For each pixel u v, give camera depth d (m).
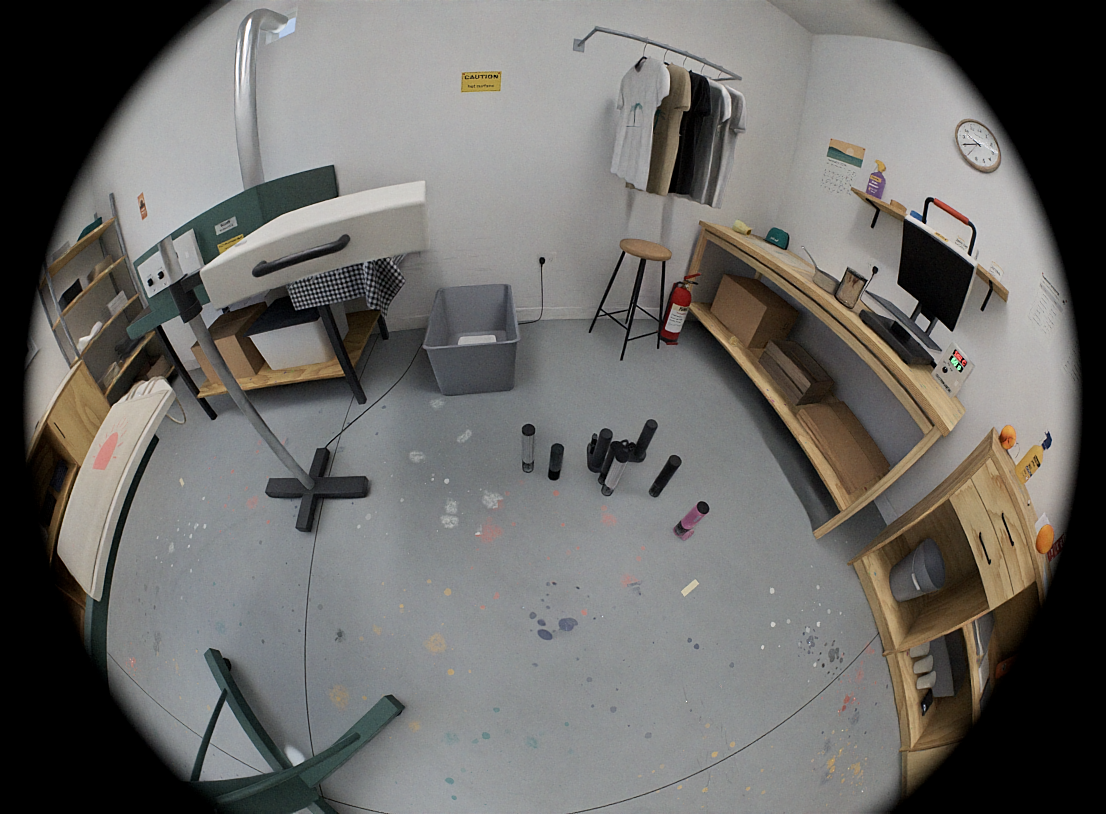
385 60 0.723
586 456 1.320
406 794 0.338
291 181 0.746
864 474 0.955
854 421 1.208
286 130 0.792
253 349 1.175
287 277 0.371
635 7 0.647
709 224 1.589
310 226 0.338
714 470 1.301
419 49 0.731
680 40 0.795
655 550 1.034
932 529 0.693
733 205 1.622
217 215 0.539
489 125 1.144
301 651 0.606
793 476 1.285
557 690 0.681
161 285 0.539
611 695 0.670
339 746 0.343
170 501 0.770
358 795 0.277
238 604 0.625
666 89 0.725
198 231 0.530
